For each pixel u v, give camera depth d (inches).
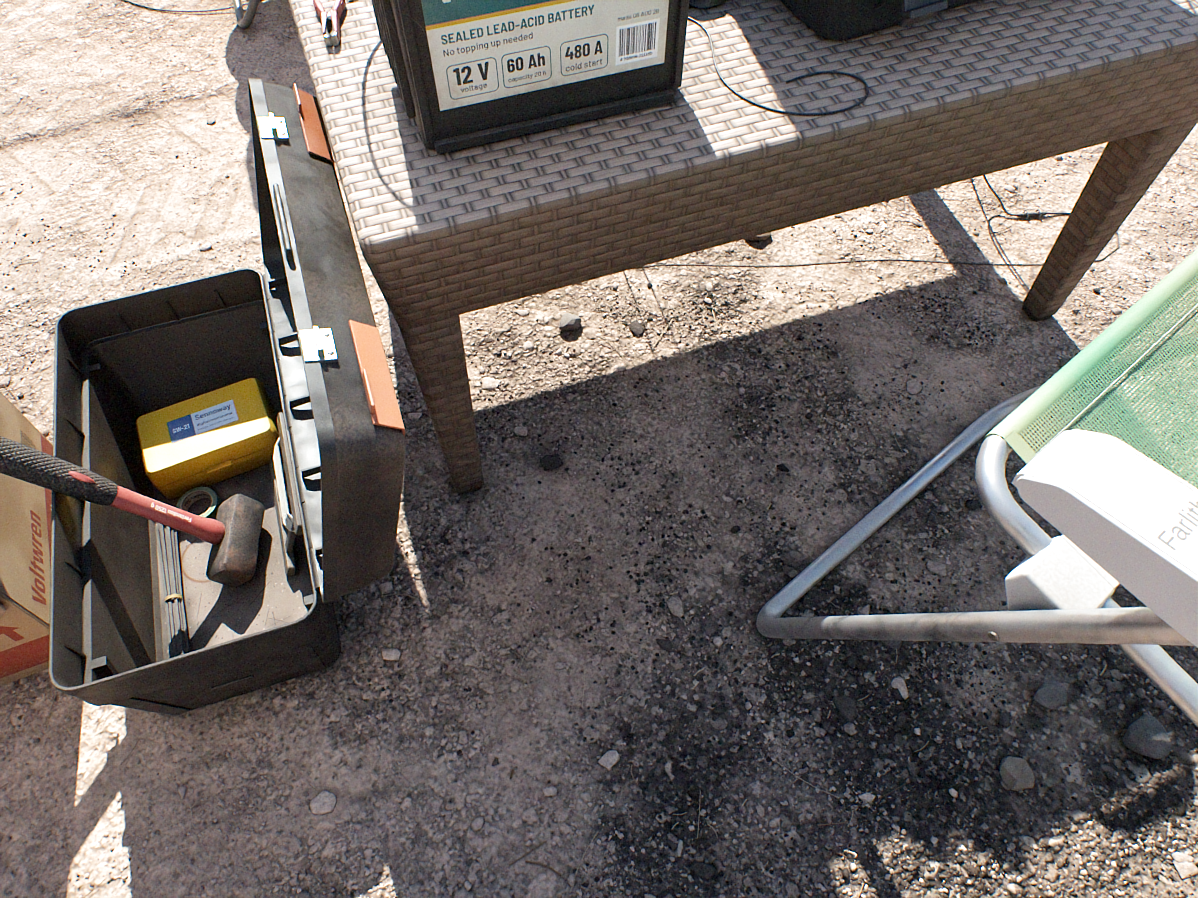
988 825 33.85
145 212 55.20
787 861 33.33
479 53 27.06
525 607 39.47
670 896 32.77
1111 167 39.75
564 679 37.56
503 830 34.22
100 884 33.53
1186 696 21.96
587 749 35.84
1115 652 37.56
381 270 28.24
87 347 41.89
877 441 44.00
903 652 37.82
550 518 42.02
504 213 28.01
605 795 34.85
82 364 41.30
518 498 42.70
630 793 34.87
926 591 39.38
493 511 42.32
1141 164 38.44
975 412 44.84
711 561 40.51
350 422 24.72
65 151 58.88
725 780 35.05
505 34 26.81
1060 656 37.53
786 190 31.67
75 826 34.74
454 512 42.35
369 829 34.38
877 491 42.37
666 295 49.94
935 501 41.97
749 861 33.37
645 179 28.81
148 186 56.62
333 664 38.21
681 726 36.30
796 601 39.28
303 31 34.06
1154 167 38.93
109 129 60.12
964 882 32.76
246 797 35.18
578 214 29.03
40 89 63.00
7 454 32.95
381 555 29.98
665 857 33.52
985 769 35.01
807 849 33.55
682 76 31.71
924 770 34.94
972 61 31.75
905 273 50.48
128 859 34.00
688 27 33.47
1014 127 32.98
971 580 39.62
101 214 55.19
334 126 30.60
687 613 39.10
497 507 42.44
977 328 47.93
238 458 42.47
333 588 30.08
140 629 37.58
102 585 35.65
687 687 37.18
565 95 29.33
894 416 44.84
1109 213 40.97
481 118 29.04
